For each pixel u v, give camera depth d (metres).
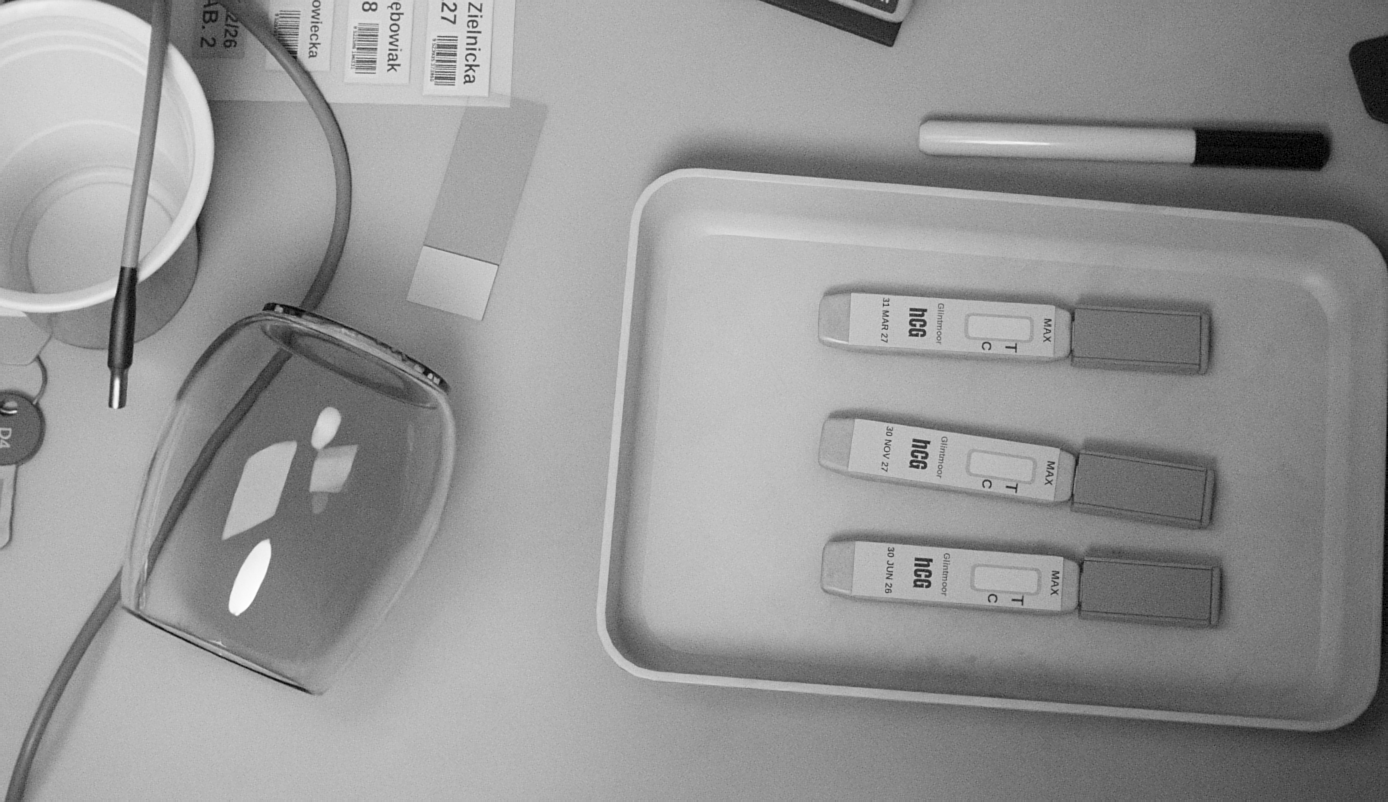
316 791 0.846
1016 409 0.876
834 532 0.866
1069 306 0.884
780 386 0.877
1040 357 0.870
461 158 0.894
